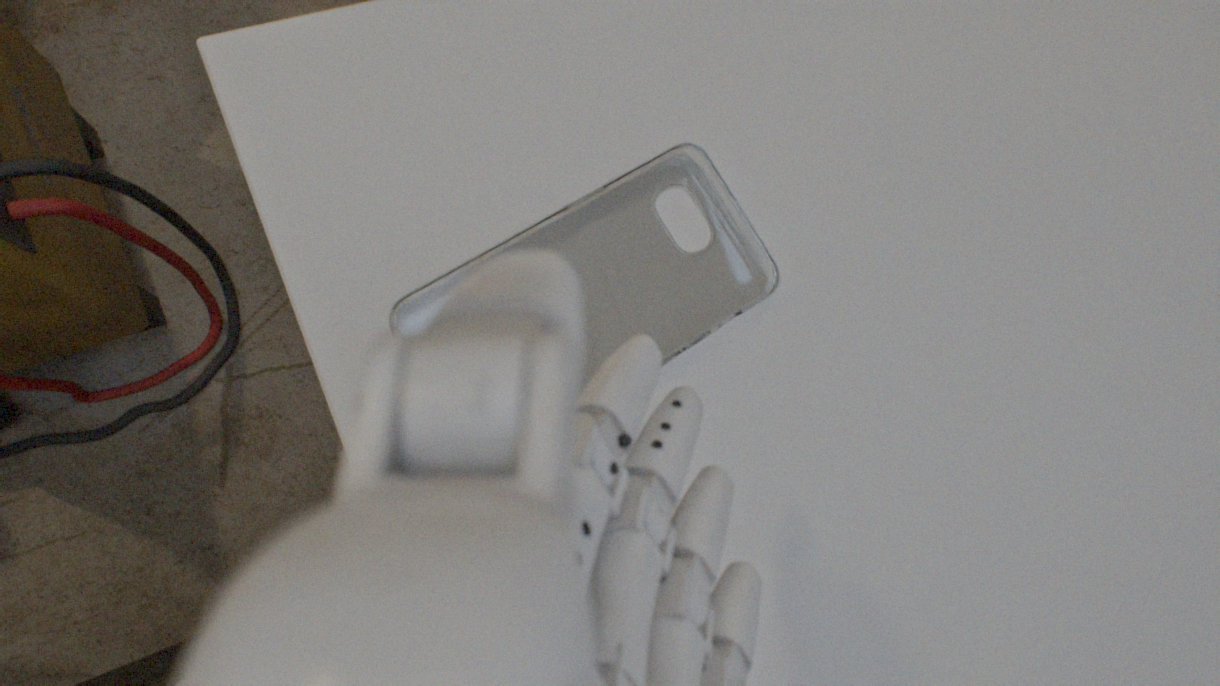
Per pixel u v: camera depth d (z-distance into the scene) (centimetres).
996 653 31.9
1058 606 33.0
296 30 29.0
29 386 74.4
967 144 35.5
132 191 69.6
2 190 59.0
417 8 30.3
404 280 28.6
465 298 6.1
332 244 28.1
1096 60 38.1
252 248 99.4
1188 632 34.3
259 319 98.3
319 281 27.8
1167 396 36.0
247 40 28.5
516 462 5.1
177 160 98.9
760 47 33.7
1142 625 33.8
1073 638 32.9
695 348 30.8
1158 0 39.7
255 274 99.0
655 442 15.8
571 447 5.6
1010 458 33.5
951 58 36.0
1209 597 34.8
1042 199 36.0
